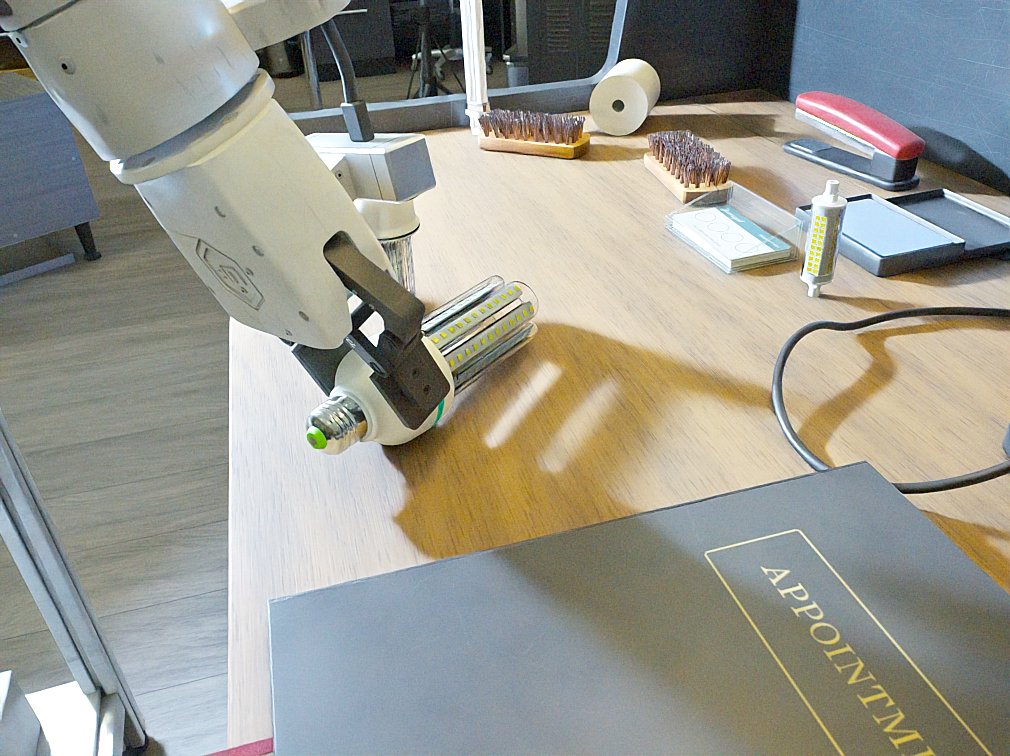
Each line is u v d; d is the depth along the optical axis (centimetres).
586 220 71.1
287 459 44.7
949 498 39.7
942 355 50.4
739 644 30.6
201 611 136.2
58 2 27.6
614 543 35.4
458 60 485.3
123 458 172.6
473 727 28.3
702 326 54.7
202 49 30.2
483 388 49.7
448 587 33.7
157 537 151.8
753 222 69.0
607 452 43.9
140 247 268.4
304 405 49.1
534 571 34.2
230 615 35.7
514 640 31.3
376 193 37.8
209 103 30.8
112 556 148.1
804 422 45.3
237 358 54.1
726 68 102.7
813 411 46.1
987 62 71.0
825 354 51.1
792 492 37.6
